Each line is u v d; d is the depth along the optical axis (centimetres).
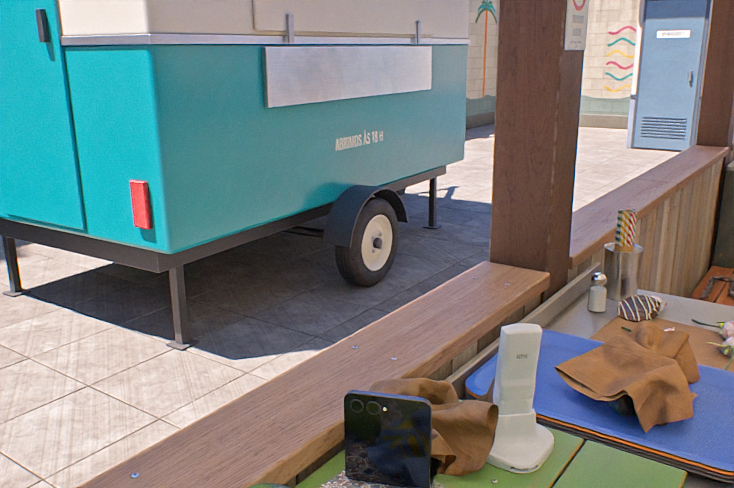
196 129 314.7
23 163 354.9
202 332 369.5
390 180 470.4
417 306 127.8
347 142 419.8
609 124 1266.7
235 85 331.9
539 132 140.7
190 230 320.3
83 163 330.5
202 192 323.4
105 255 346.9
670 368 100.0
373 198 424.5
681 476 84.8
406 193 717.7
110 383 313.4
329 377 100.5
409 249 517.3
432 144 515.8
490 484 83.6
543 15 134.8
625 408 101.7
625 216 153.6
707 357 127.4
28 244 542.2
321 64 382.1
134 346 352.5
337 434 88.8
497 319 126.4
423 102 494.7
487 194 708.4
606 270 157.5
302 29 364.7
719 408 106.5
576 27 137.9
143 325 379.4
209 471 78.3
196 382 313.7
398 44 455.0
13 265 424.9
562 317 148.1
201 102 315.0
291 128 372.4
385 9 430.4
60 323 383.6
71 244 360.9
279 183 370.4
